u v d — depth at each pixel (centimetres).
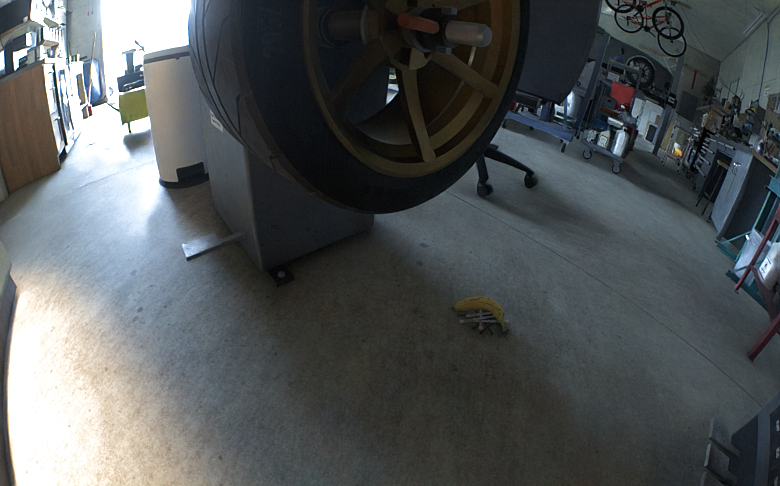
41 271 74.7
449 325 84.3
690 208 219.3
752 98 183.1
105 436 42.5
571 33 73.7
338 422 59.2
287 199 83.9
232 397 59.8
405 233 119.3
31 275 71.5
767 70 119.2
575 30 72.5
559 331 84.3
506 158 170.0
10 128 101.5
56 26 184.6
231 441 51.5
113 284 79.2
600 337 82.3
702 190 251.1
